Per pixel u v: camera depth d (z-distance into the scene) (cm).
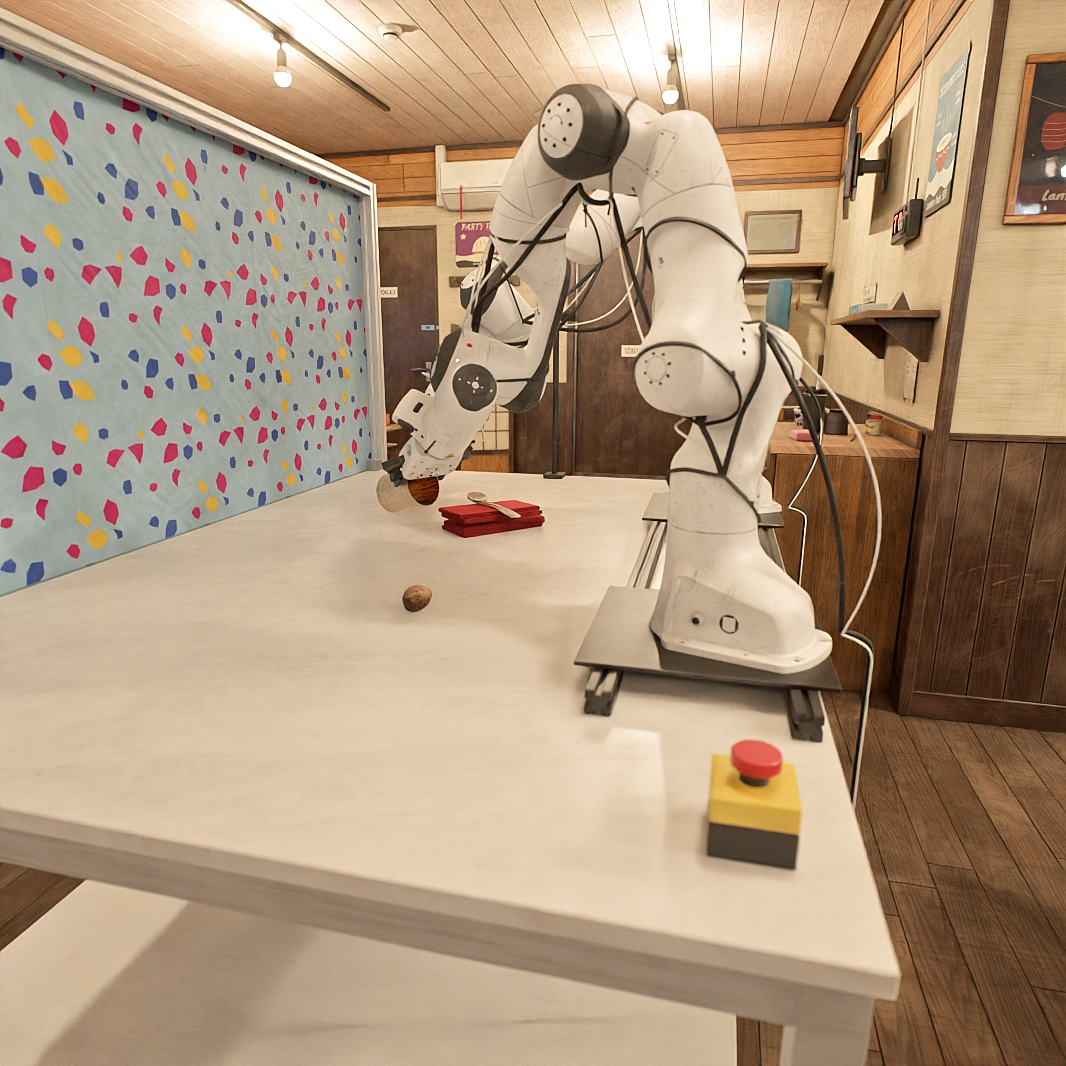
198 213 158.0
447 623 108.5
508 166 483.3
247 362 177.7
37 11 305.3
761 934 51.1
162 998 108.4
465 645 100.5
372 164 525.8
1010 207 201.7
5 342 117.3
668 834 61.6
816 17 308.9
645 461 534.4
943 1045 127.4
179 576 130.2
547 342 115.2
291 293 193.9
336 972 113.1
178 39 333.3
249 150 173.0
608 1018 105.5
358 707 83.1
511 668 93.4
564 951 55.0
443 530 163.6
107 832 62.4
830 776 70.0
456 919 56.8
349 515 177.9
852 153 296.2
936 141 241.1
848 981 48.8
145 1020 104.8
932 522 226.1
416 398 122.4
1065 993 137.7
